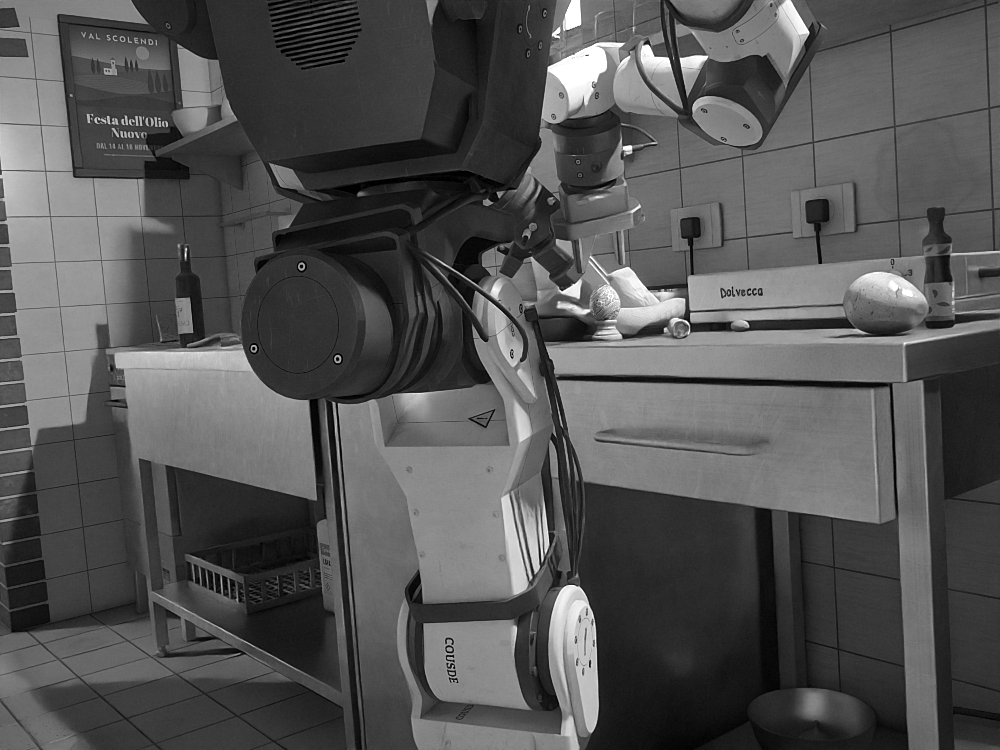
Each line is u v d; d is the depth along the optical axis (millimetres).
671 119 1936
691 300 1469
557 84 1163
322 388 725
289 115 802
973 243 1502
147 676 2720
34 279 3235
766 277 1361
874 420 992
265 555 3009
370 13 750
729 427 1134
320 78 782
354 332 713
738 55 936
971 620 1565
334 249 783
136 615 3299
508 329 881
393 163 848
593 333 1523
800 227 1725
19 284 3207
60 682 2728
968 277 1192
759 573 1787
